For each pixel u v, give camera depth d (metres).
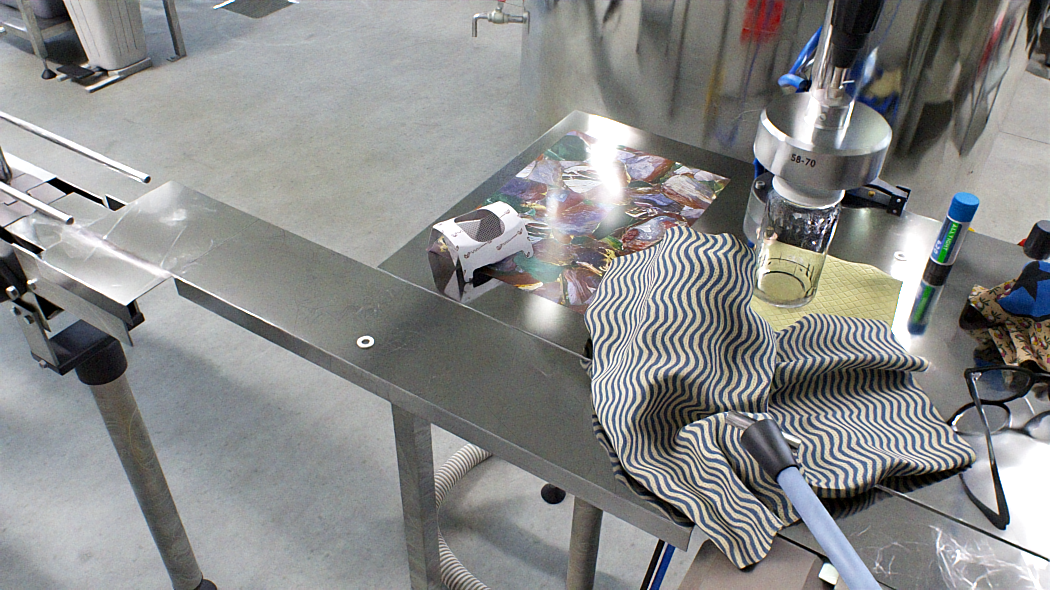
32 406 1.901
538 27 2.059
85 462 1.786
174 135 2.835
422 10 3.721
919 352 0.856
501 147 2.833
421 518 1.196
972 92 1.807
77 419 1.876
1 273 0.998
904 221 1.035
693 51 1.736
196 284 0.906
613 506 0.721
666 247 0.783
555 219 1.017
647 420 0.744
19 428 1.852
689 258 0.755
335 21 3.602
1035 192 2.706
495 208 0.957
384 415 1.909
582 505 0.832
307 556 1.628
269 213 2.503
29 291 1.011
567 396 0.796
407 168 2.715
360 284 0.914
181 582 1.473
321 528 1.677
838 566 0.561
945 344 0.866
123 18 3.051
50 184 1.094
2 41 3.361
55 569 1.593
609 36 1.836
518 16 2.377
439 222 1.007
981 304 0.886
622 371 0.763
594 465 0.734
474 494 1.750
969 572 0.663
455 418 0.777
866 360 0.798
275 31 3.506
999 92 1.881
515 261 0.952
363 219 2.492
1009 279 0.952
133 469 1.282
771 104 0.814
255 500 1.724
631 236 0.995
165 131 2.854
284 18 3.612
